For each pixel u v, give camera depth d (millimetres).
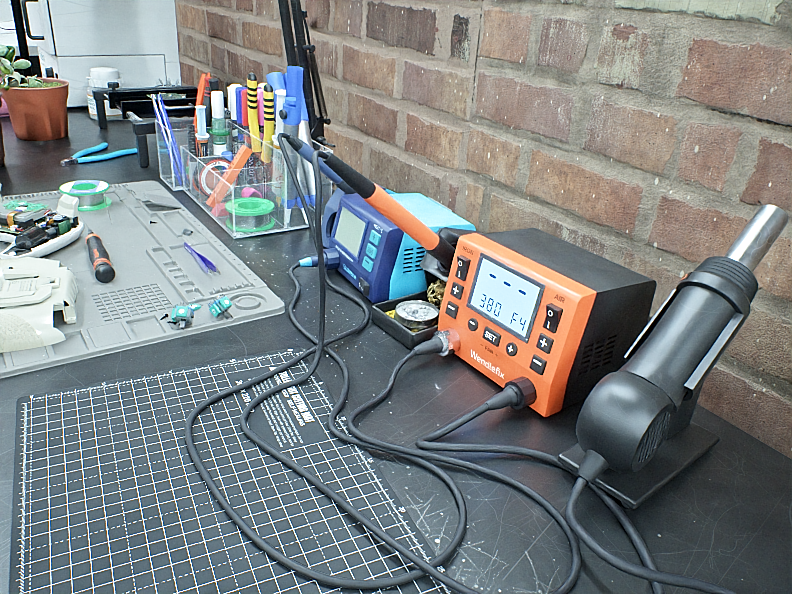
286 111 779
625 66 696
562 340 493
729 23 599
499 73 852
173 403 506
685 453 475
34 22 1408
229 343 595
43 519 398
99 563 372
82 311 625
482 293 555
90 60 1363
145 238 790
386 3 1023
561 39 756
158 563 374
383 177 1127
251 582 366
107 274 674
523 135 837
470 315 567
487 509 430
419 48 976
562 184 798
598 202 759
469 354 575
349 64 1146
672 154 671
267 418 497
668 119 666
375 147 1129
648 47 670
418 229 582
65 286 620
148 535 391
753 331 636
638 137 699
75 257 731
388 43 1038
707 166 642
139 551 381
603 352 532
